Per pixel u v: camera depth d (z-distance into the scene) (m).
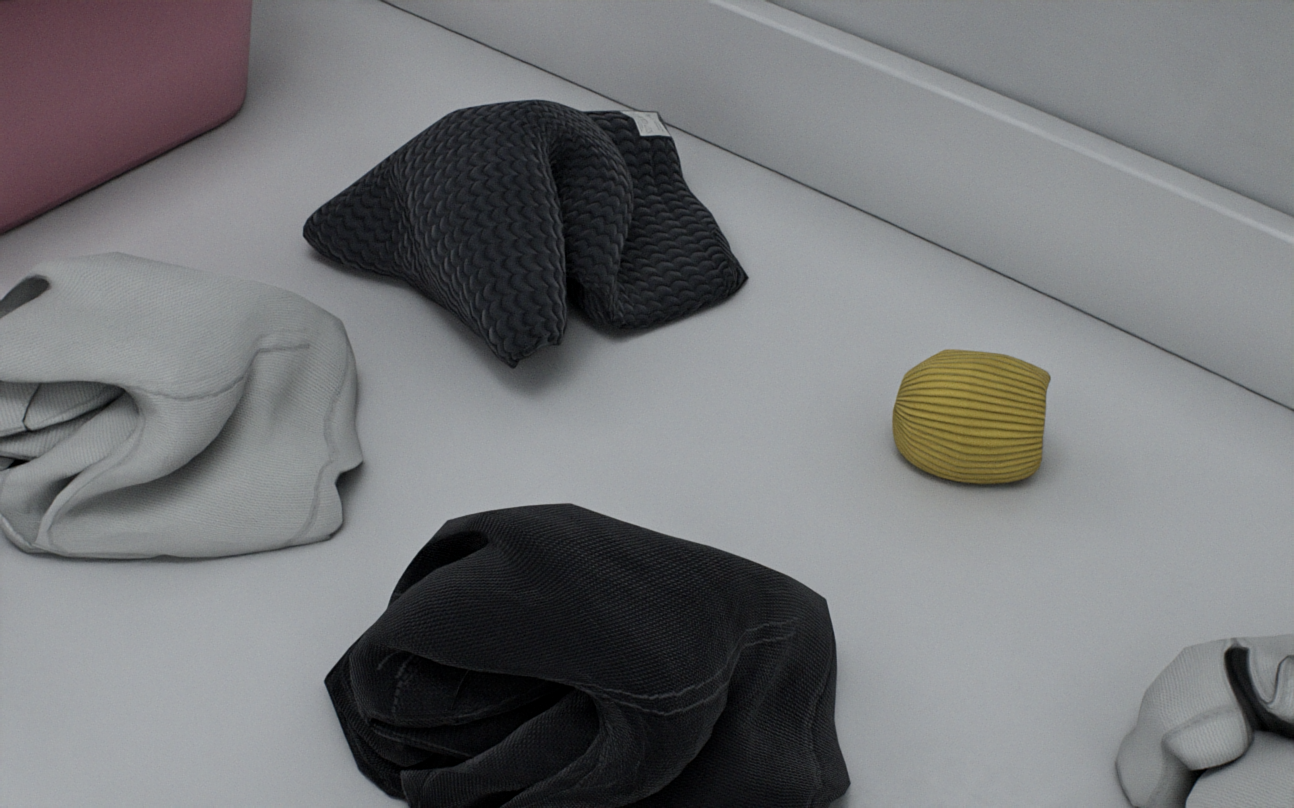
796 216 0.708
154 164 0.728
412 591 0.493
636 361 0.637
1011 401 0.577
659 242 0.679
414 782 0.474
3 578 0.549
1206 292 0.626
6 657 0.524
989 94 0.660
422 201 0.635
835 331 0.653
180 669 0.524
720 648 0.475
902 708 0.519
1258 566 0.566
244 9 0.726
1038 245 0.664
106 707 0.512
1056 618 0.548
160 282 0.574
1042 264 0.667
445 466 0.594
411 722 0.480
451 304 0.629
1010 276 0.679
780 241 0.695
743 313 0.660
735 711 0.482
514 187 0.625
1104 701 0.522
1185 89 0.615
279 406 0.583
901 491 0.590
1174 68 0.614
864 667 0.531
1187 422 0.619
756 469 0.596
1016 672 0.531
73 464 0.550
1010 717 0.517
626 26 0.746
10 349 0.562
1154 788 0.484
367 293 0.664
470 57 0.797
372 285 0.668
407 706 0.482
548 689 0.487
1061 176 0.644
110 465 0.546
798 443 0.606
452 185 0.629
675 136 0.751
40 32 0.647
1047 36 0.641
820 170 0.715
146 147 0.720
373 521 0.573
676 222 0.689
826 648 0.511
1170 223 0.624
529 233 0.618
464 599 0.480
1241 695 0.507
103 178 0.711
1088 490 0.592
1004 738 0.511
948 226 0.687
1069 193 0.645
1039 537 0.574
